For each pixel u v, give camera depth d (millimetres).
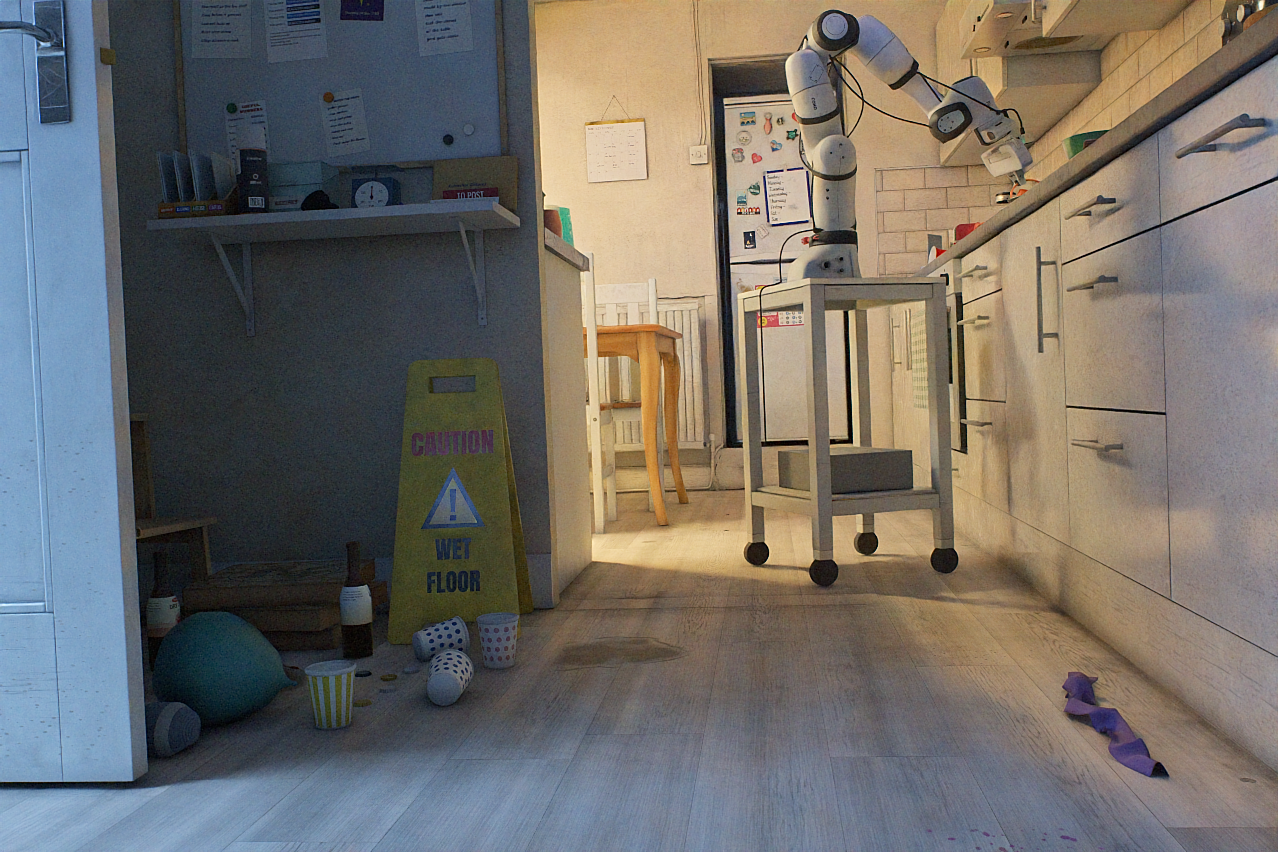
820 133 3150
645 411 4381
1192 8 3214
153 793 1559
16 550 1593
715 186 5767
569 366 3253
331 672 1812
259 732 1828
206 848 1357
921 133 5608
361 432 2814
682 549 3703
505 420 2608
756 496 3250
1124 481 2017
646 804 1442
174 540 2781
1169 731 1647
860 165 5643
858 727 1726
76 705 1578
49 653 1580
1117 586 2108
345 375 2814
